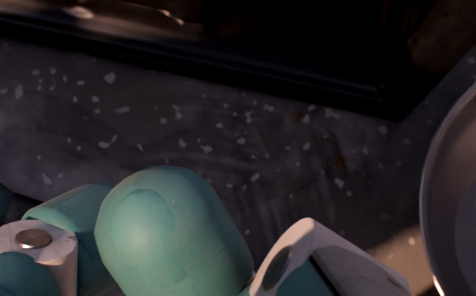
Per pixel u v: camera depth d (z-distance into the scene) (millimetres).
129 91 499
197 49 490
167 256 164
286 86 500
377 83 498
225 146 499
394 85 483
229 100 505
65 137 489
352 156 507
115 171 488
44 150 485
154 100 500
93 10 485
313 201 499
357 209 501
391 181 507
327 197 500
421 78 463
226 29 493
